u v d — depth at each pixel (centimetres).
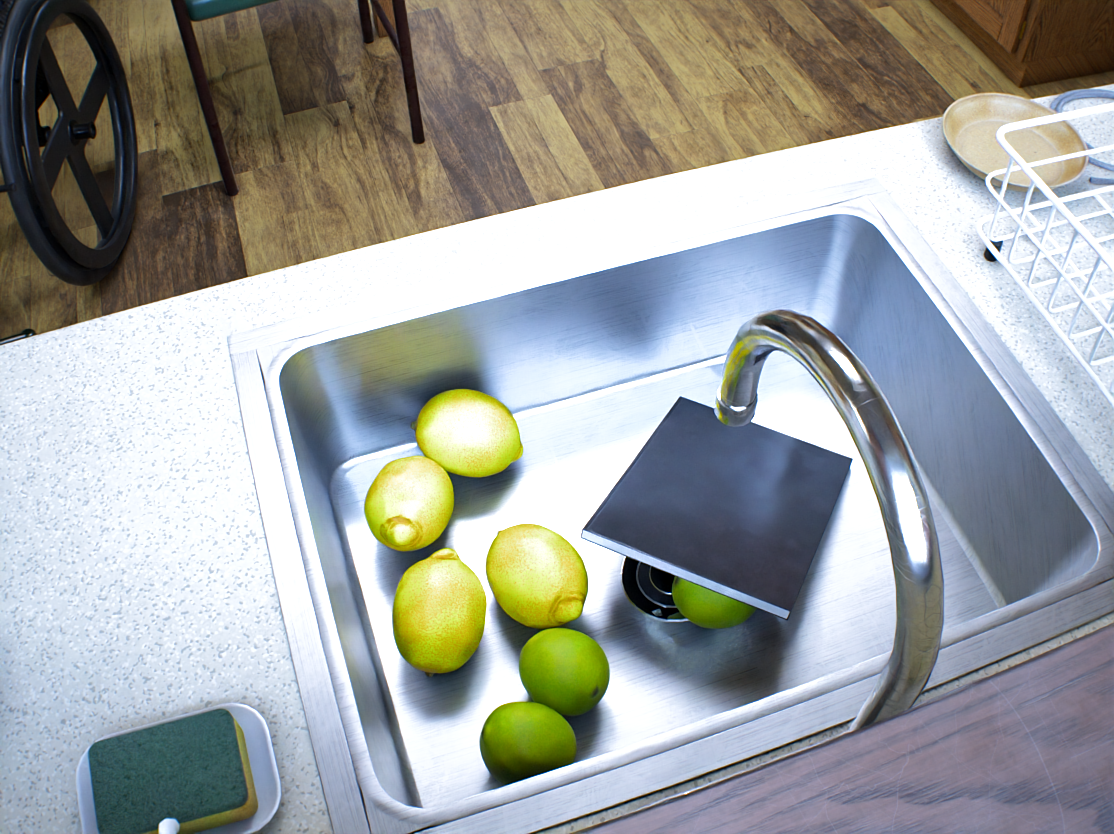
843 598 89.1
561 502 95.5
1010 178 99.2
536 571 83.1
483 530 93.8
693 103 246.7
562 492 96.1
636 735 82.1
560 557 83.9
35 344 88.2
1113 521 75.7
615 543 82.9
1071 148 100.7
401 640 81.6
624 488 88.5
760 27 267.0
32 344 88.2
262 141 240.9
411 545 87.8
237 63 261.1
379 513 86.8
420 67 257.3
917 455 97.1
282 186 230.8
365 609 89.1
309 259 216.4
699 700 83.8
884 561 91.2
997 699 38.0
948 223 95.8
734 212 96.4
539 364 97.9
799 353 51.5
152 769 61.9
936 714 37.8
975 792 35.9
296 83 254.7
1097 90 108.4
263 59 261.8
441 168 233.2
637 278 94.2
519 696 84.3
